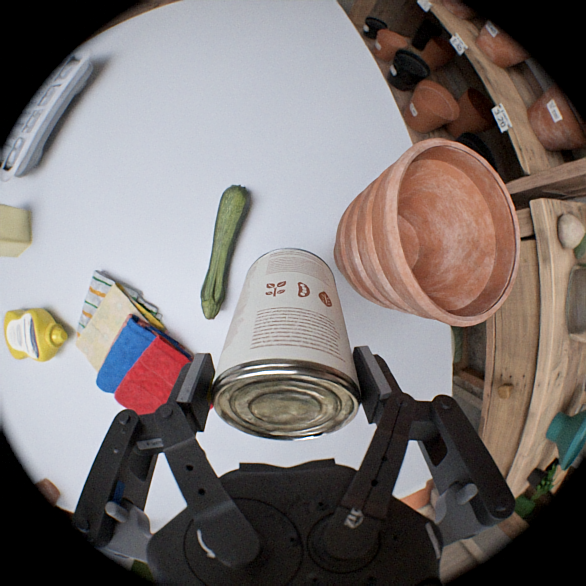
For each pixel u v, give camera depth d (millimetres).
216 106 295
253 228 315
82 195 273
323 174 323
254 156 309
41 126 189
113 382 258
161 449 75
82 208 275
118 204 285
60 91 176
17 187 237
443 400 79
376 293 185
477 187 152
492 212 153
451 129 607
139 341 268
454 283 181
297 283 138
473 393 966
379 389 92
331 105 317
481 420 443
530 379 303
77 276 281
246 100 300
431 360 363
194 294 310
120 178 283
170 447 59
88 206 277
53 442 276
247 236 315
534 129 254
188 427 72
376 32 521
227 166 305
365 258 165
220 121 298
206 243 308
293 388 99
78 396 288
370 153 330
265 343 99
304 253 176
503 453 348
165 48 266
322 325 114
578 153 279
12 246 214
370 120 327
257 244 317
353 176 329
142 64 263
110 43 236
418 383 363
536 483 248
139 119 278
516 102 253
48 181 255
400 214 235
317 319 116
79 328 268
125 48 248
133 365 268
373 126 328
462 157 134
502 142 549
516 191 302
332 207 327
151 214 295
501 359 386
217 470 328
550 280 244
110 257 289
